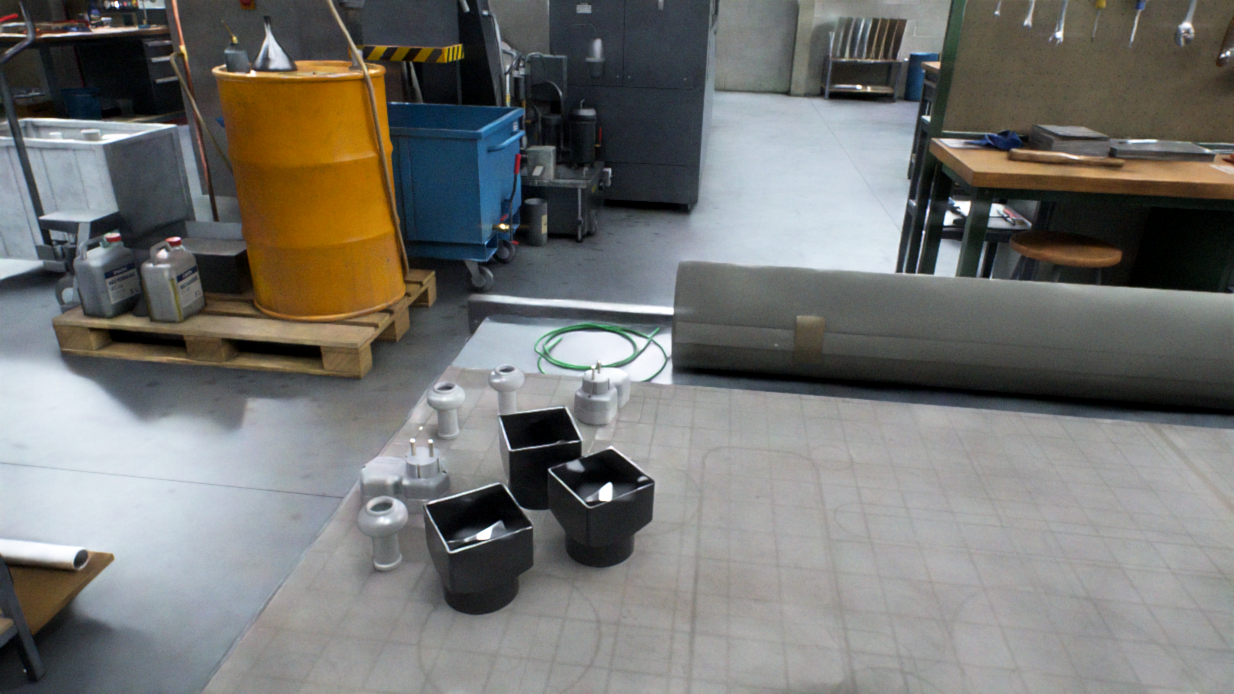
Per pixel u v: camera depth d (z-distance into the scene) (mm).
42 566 1759
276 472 2300
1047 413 1147
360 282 2970
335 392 2754
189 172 5790
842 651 678
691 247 4388
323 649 667
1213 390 1101
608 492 823
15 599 1532
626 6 4612
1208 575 779
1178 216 2551
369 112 2814
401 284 3210
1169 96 2630
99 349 2976
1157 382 1104
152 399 2679
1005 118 2724
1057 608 732
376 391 2767
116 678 1614
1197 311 1098
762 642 686
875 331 1131
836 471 933
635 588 744
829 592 745
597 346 1325
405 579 748
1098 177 2215
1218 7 2509
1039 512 868
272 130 2668
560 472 785
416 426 1006
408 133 3277
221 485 2239
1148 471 948
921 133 3238
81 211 3220
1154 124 2670
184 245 3436
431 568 763
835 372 1179
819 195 5574
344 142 2759
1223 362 1079
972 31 2629
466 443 971
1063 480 926
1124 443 1006
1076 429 1036
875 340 1132
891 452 974
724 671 656
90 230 3103
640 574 762
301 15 4223
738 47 10993
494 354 1287
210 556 1960
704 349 1177
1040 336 1105
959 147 2572
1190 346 1083
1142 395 1129
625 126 4892
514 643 678
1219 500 896
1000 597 744
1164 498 897
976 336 1115
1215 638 702
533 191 4382
